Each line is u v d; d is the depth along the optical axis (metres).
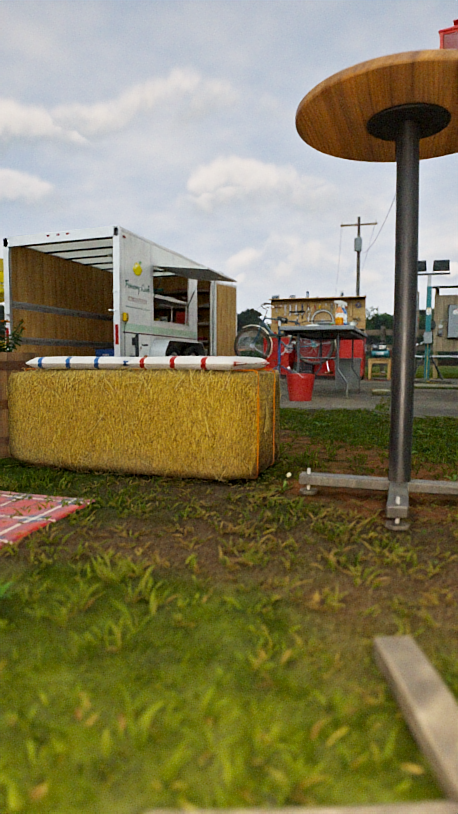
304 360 8.739
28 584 0.888
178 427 1.646
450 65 1.069
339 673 0.636
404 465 1.403
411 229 1.342
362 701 0.580
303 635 0.728
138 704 0.563
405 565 0.979
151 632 0.735
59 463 1.800
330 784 0.460
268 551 1.055
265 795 0.448
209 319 11.243
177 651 0.686
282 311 11.467
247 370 1.674
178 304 9.866
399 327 1.375
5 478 1.679
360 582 0.900
